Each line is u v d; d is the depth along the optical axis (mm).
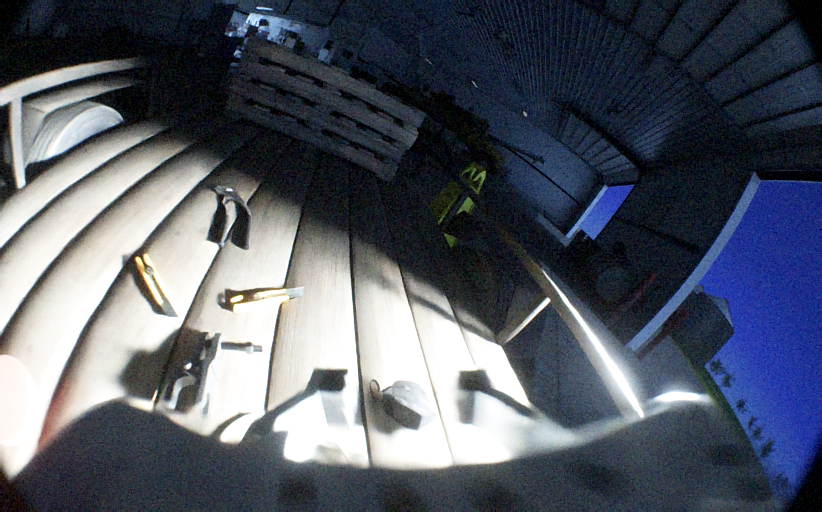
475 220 1442
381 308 767
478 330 946
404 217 1410
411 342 721
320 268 760
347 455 383
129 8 2726
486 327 992
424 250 1226
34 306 155
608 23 3423
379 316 736
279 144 1310
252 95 1227
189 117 1001
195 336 396
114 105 1433
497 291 1196
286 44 9131
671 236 4694
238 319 485
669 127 4873
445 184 5871
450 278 1150
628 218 8281
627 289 5310
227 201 735
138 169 568
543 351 2289
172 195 603
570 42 5296
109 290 316
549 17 4805
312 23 8856
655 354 6427
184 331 387
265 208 824
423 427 494
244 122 1314
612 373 536
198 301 452
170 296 412
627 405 464
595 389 2240
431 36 12594
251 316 511
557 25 4927
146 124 744
